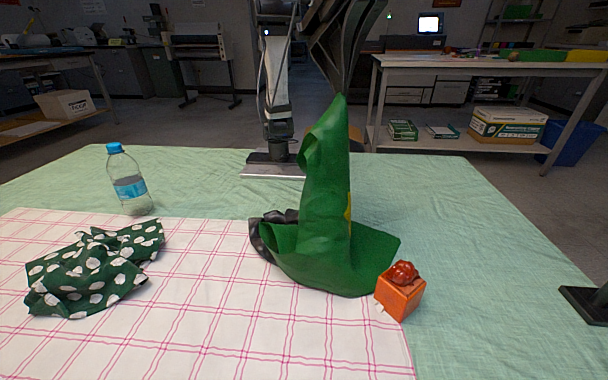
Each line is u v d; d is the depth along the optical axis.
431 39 3.642
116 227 0.533
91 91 4.795
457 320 0.359
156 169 0.760
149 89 4.893
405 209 0.584
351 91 4.173
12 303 0.384
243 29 4.567
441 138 2.379
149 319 0.361
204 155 0.846
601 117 3.093
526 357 0.318
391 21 4.266
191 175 0.727
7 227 0.534
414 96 4.083
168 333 0.345
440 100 4.101
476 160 2.489
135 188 0.526
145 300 0.387
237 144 2.868
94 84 4.713
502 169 2.324
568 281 0.415
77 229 0.528
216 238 0.503
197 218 0.558
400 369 0.307
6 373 0.305
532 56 1.755
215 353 0.323
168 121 3.623
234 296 0.392
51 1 4.656
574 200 1.894
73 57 2.854
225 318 0.362
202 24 3.768
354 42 0.302
